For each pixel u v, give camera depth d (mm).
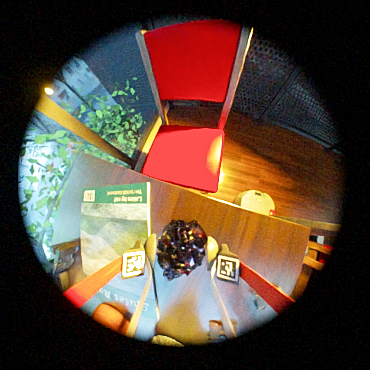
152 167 458
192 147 452
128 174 172
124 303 104
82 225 155
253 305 83
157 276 119
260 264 102
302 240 97
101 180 180
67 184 201
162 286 113
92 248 139
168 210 145
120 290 112
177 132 491
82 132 376
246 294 92
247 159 878
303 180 719
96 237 144
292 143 838
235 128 987
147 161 473
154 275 120
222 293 99
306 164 749
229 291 98
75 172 205
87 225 153
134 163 915
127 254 58
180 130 493
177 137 480
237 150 917
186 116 1127
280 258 98
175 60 228
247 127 971
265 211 598
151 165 462
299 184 720
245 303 87
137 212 145
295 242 99
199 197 143
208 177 409
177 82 304
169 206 146
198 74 261
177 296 106
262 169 829
